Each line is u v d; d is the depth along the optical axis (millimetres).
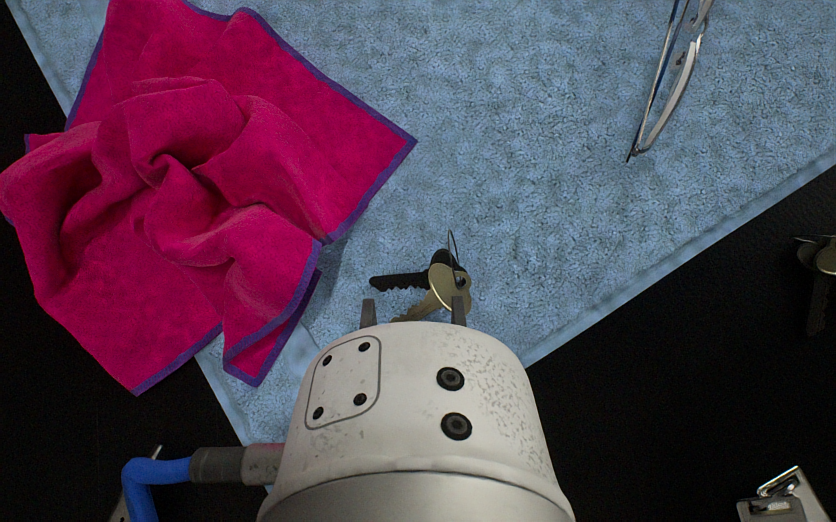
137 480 124
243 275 188
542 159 233
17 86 265
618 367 219
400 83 245
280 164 210
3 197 215
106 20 239
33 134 250
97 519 223
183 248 202
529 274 224
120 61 240
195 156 218
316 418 115
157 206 201
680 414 213
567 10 245
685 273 223
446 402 110
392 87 245
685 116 231
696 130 230
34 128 260
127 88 240
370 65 248
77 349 238
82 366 236
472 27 247
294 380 224
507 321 221
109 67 240
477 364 123
